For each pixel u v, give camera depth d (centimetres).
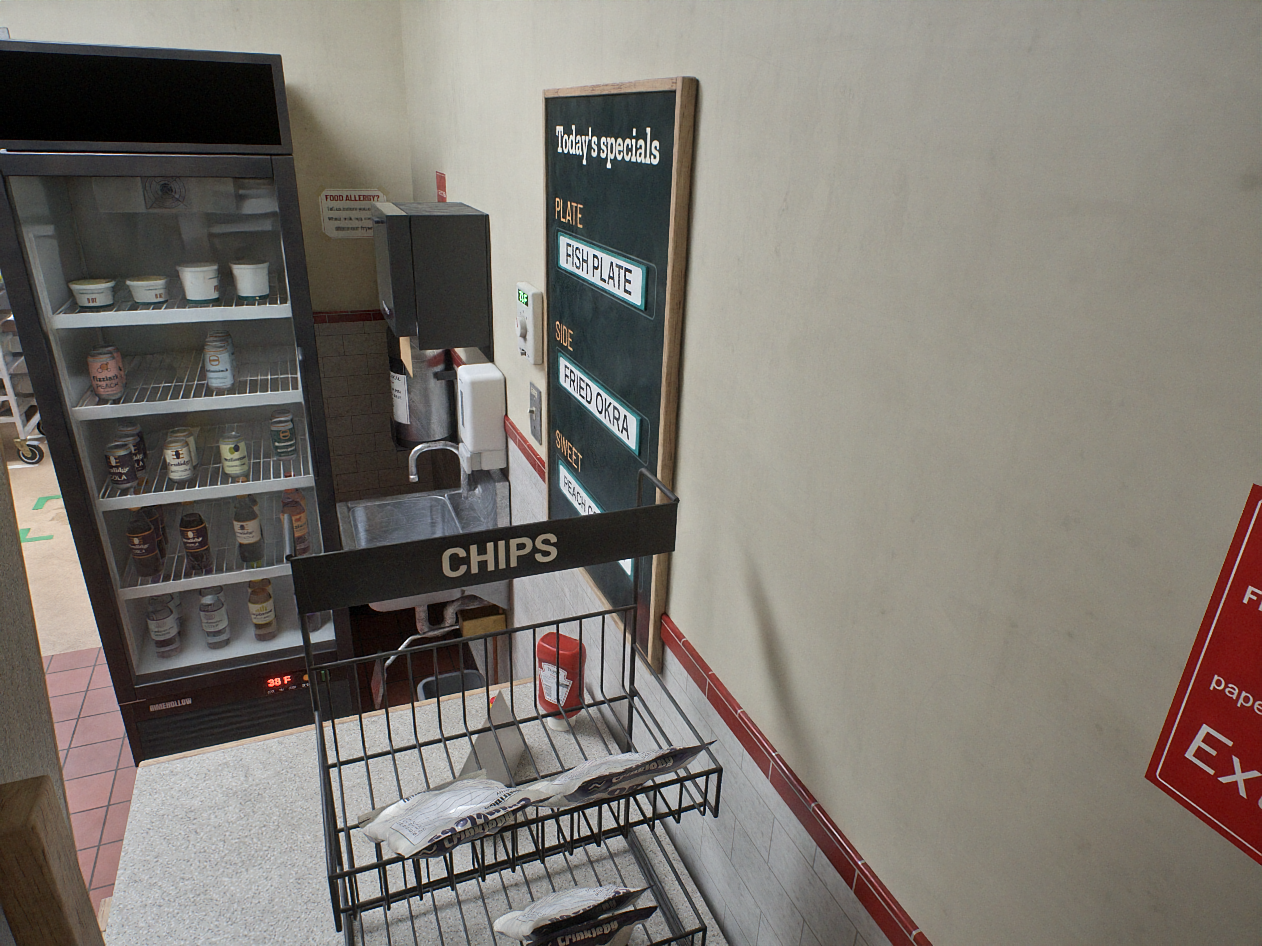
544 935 85.4
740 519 90.5
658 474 105.4
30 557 363.7
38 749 79.7
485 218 181.4
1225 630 42.6
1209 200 40.8
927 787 66.5
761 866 96.2
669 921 105.3
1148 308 44.4
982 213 54.1
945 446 59.9
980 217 54.3
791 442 79.0
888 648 69.0
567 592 160.0
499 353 188.9
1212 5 39.6
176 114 186.5
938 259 58.2
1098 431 48.1
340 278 281.4
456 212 182.7
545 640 134.5
